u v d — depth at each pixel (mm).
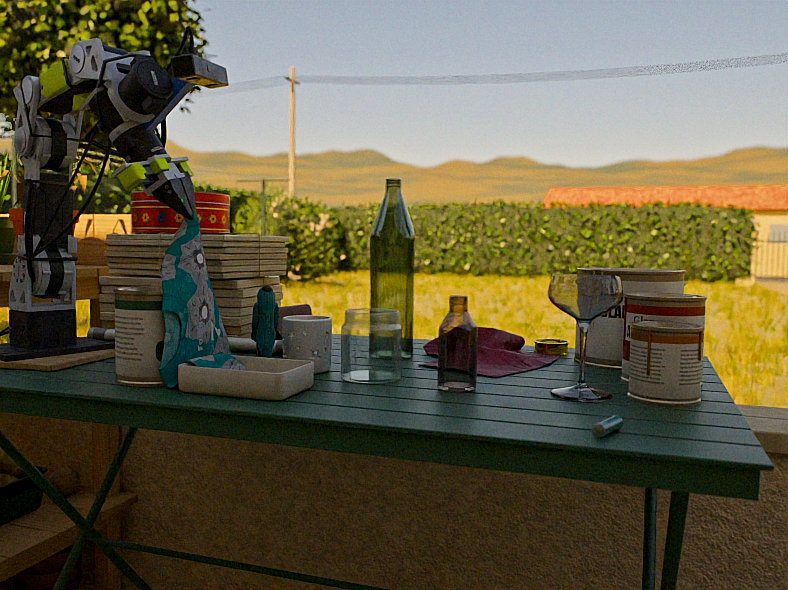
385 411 815
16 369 1040
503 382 998
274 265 1426
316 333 1028
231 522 1657
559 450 700
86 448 1780
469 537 1472
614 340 1110
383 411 815
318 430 784
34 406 913
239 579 1660
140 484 1734
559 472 702
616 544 1376
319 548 1587
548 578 1424
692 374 863
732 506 1305
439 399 883
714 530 1317
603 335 1120
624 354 1015
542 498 1417
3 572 1428
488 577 1464
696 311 963
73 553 1298
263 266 1393
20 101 1073
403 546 1521
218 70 981
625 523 1368
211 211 1388
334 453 1559
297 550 1605
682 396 861
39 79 1053
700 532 1325
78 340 1205
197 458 1675
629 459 679
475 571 1472
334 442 779
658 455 665
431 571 1504
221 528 1667
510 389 950
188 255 968
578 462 695
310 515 1588
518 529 1437
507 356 1142
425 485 1495
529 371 1088
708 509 1318
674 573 856
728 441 711
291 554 1611
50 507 1625
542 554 1425
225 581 1673
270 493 1618
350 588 1149
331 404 847
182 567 1710
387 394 907
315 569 1593
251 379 861
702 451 675
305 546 1598
